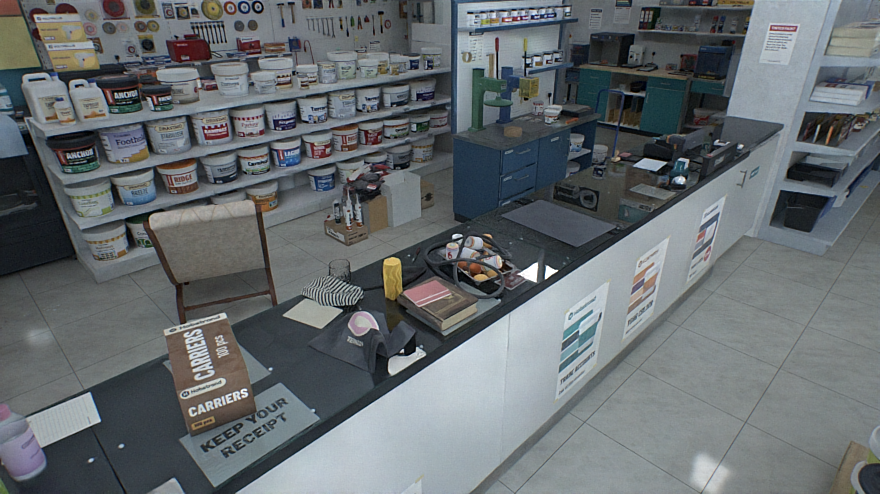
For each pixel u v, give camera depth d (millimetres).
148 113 3946
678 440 2648
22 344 3374
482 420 2139
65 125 3618
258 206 3112
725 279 4050
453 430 1996
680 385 3002
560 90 5560
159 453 1336
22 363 3208
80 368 3162
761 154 4054
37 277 4126
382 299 1967
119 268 4093
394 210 4855
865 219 5031
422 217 5126
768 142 4086
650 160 3411
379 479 1747
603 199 2846
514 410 2327
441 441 1958
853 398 2913
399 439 1755
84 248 4261
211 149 4318
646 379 3047
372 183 4708
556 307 2295
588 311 2567
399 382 1603
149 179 4104
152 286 3995
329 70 4995
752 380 3039
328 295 1909
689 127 7178
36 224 4088
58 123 3671
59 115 3584
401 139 5813
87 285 4014
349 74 5194
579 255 2273
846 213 4816
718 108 7367
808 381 3033
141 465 1304
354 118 5232
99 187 3861
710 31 6959
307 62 7118
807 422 2756
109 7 5360
